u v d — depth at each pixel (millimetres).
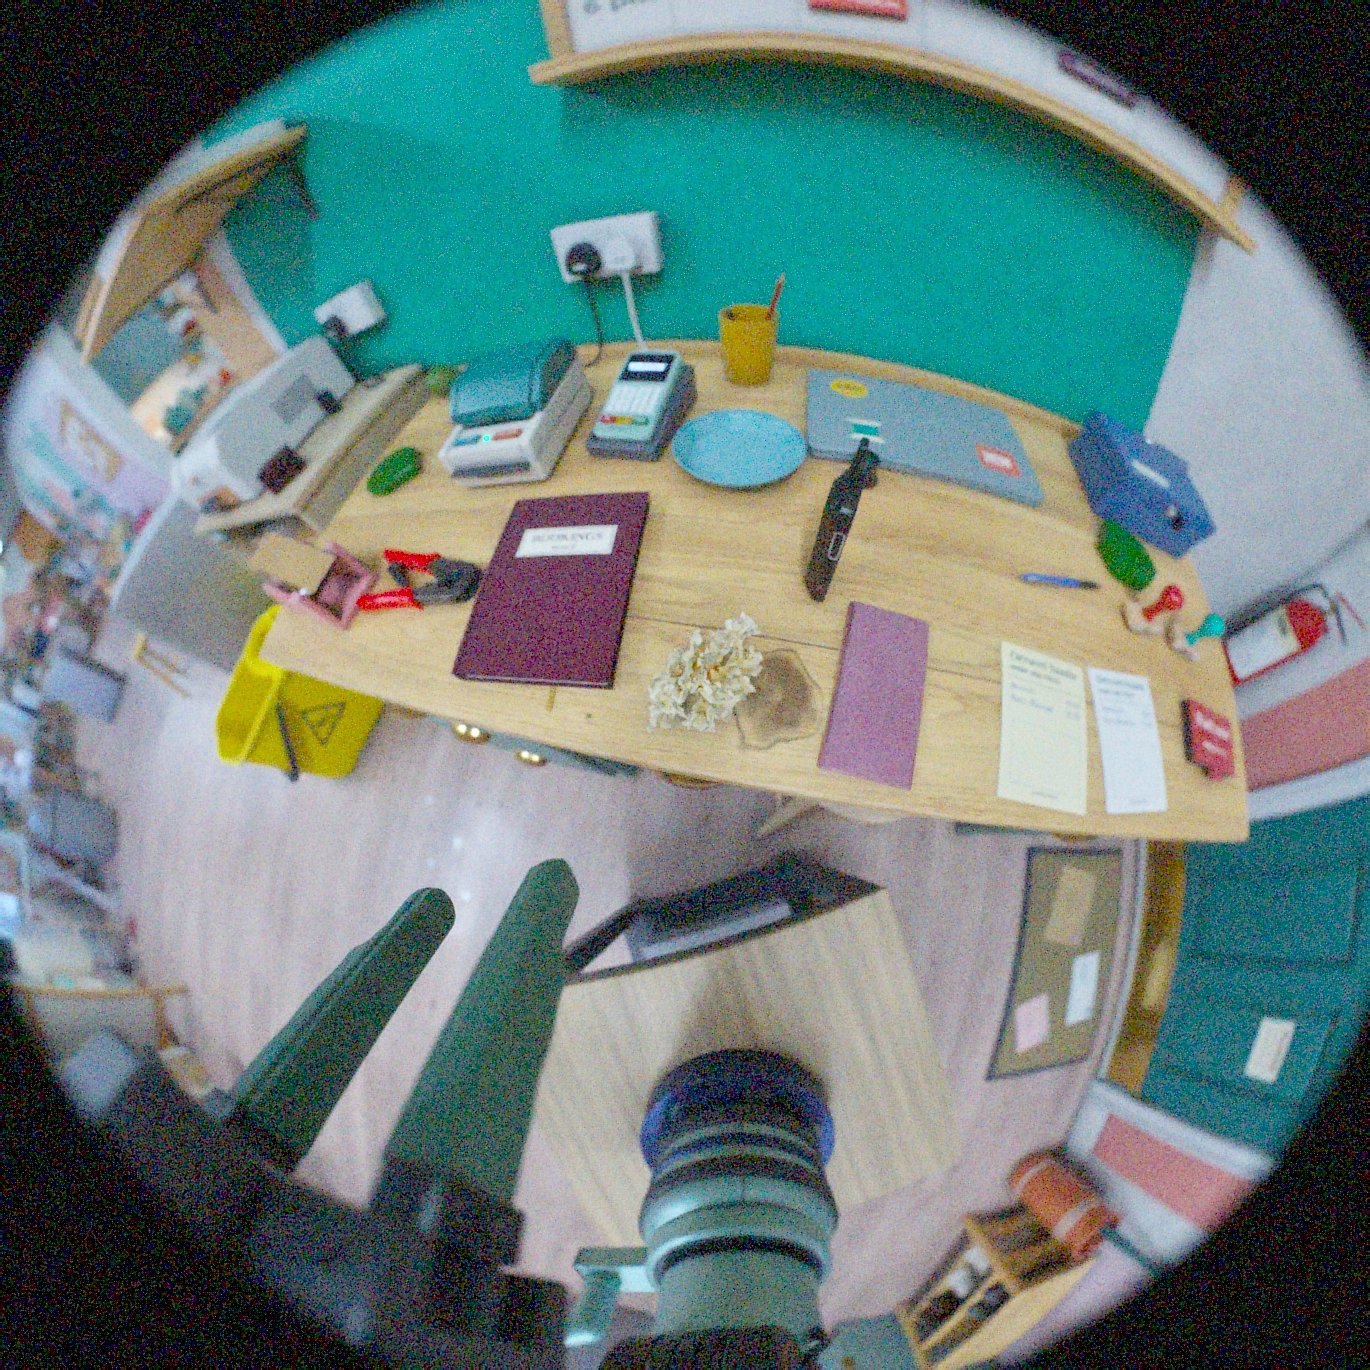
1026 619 320
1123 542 325
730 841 963
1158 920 637
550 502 383
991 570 341
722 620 338
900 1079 260
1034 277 248
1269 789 374
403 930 92
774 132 181
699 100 147
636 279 406
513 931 80
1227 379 170
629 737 308
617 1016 306
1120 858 811
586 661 314
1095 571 336
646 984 317
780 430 406
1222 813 222
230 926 881
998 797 269
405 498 446
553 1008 71
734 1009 304
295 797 1069
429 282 384
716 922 714
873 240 292
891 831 938
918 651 306
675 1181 145
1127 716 275
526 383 347
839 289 373
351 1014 60
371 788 1066
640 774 1037
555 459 419
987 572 341
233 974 803
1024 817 261
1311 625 243
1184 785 243
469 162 201
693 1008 306
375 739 1125
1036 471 394
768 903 736
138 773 1180
